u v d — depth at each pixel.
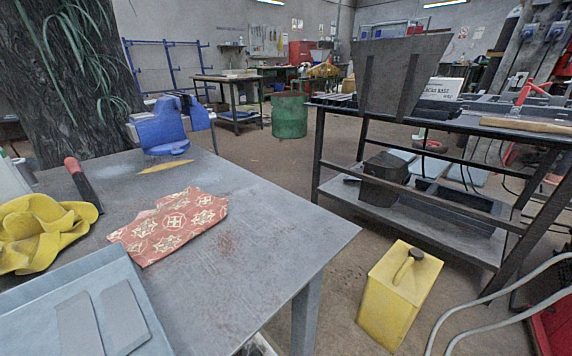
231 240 0.354
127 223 0.398
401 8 7.650
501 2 6.058
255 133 3.641
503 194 1.891
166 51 4.763
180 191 0.492
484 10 6.326
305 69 5.051
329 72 5.491
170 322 0.244
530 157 2.485
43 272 0.308
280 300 0.264
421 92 0.895
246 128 3.923
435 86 0.876
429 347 0.897
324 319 1.018
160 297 0.271
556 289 1.121
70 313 0.251
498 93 1.935
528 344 0.912
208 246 0.344
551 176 1.925
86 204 0.403
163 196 0.476
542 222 0.809
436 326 0.966
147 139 0.667
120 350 0.208
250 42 6.061
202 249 0.339
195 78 3.712
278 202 0.445
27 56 1.224
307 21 7.213
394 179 1.247
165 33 4.689
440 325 0.984
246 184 0.513
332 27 8.111
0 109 3.535
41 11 1.217
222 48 5.623
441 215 1.234
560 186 0.747
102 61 1.583
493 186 2.009
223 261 0.317
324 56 5.298
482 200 1.295
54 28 1.278
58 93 1.313
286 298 0.266
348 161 2.569
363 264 1.284
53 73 1.306
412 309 0.743
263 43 6.311
